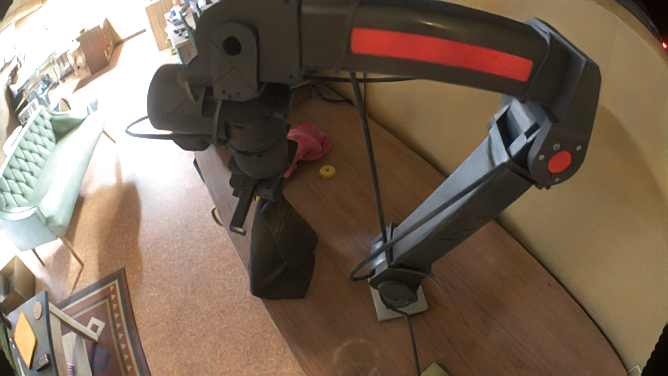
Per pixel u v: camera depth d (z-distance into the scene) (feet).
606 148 0.962
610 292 1.095
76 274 4.665
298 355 1.423
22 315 2.340
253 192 1.051
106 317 4.044
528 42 0.483
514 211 1.724
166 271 4.737
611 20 0.631
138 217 5.648
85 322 3.919
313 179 2.278
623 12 0.528
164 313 4.184
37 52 12.899
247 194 1.016
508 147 0.725
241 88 0.620
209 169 2.465
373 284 1.289
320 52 0.579
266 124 0.743
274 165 0.977
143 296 4.392
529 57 0.504
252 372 3.557
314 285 1.704
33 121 5.043
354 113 2.816
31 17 10.311
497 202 0.846
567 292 1.457
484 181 0.715
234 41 0.595
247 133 0.750
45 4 10.799
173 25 5.811
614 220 1.016
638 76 0.628
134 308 4.224
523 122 0.687
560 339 1.223
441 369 1.262
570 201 1.282
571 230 1.328
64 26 13.590
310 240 1.715
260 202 1.370
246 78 0.601
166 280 4.613
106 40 15.701
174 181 6.294
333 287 1.686
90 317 4.006
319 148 2.360
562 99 0.529
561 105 0.536
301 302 1.636
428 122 2.140
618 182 0.943
